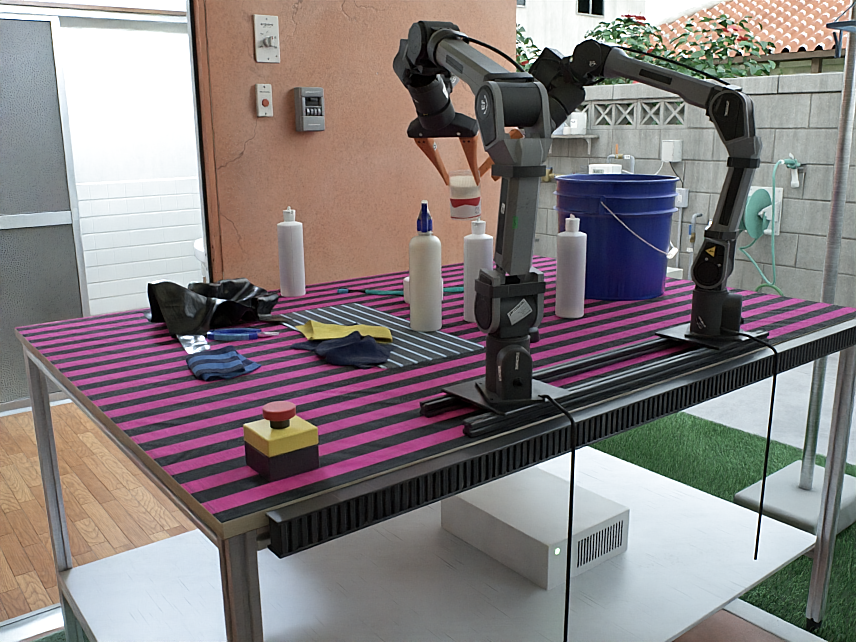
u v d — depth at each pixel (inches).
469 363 54.60
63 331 64.83
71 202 137.31
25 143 131.70
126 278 147.80
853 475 108.41
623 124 215.94
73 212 137.80
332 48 86.02
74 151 138.25
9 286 134.25
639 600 65.58
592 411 45.40
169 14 141.24
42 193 134.81
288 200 86.14
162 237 150.62
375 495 36.07
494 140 40.71
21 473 112.90
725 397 141.24
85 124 138.55
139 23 140.99
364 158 91.19
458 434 41.95
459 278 85.58
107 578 69.71
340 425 43.44
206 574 70.31
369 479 36.94
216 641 60.93
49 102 132.82
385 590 67.62
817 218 174.67
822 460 114.42
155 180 147.80
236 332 62.86
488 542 72.67
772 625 76.21
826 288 89.34
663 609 64.27
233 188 81.94
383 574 70.08
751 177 53.45
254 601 34.87
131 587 68.31
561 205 75.12
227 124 80.25
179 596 66.95
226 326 65.82
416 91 50.84
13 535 95.27
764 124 180.94
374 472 37.42
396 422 43.78
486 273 43.12
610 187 70.76
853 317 66.19
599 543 70.50
